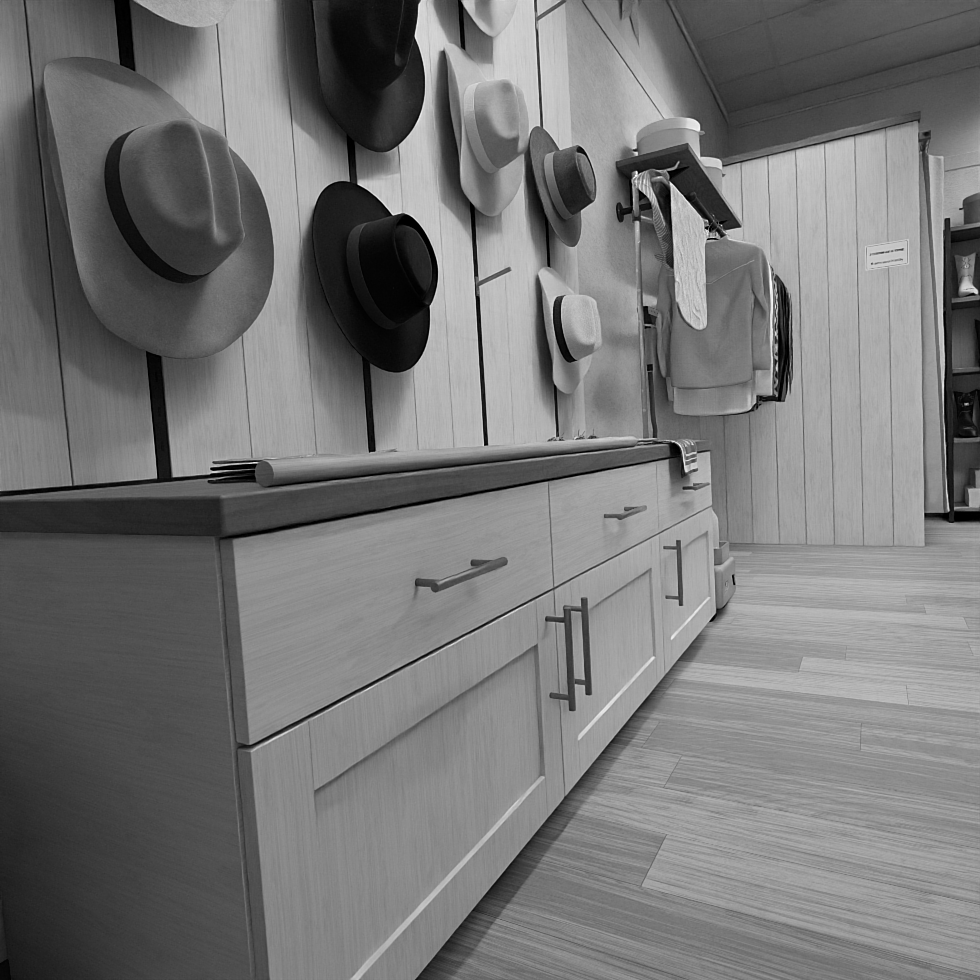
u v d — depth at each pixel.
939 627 2.256
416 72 1.481
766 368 2.978
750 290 2.974
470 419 1.771
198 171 0.877
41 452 0.857
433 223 1.637
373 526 0.744
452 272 1.708
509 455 1.075
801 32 4.194
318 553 0.670
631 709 1.507
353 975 0.715
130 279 0.906
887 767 1.367
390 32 1.281
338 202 1.331
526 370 2.063
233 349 1.118
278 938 0.617
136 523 0.621
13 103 0.836
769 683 1.851
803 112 4.959
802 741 1.501
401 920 0.788
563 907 1.014
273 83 1.204
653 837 1.177
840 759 1.411
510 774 1.026
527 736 1.078
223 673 0.597
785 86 4.850
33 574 0.730
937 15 4.099
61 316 0.882
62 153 0.845
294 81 1.248
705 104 4.506
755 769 1.390
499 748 0.998
